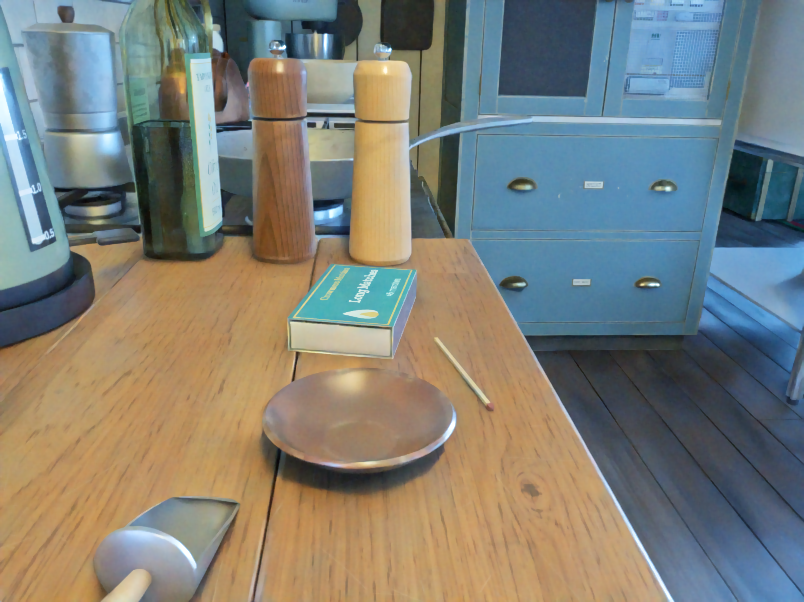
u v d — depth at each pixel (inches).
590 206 93.16
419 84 106.41
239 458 12.56
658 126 89.87
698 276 97.96
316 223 31.94
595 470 12.49
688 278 97.97
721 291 129.17
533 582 9.86
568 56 86.13
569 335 101.73
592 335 101.98
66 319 18.03
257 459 12.55
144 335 17.56
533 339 101.57
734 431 82.15
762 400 89.57
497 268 95.49
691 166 92.09
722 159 92.02
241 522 10.92
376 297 18.07
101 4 52.11
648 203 93.55
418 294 20.87
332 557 10.23
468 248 25.63
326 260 23.82
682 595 57.42
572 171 91.25
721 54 87.09
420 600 9.49
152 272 22.18
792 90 86.63
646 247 95.84
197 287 20.97
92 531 10.64
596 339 102.27
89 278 19.26
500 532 10.85
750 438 80.77
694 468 74.77
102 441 12.97
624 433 81.26
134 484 11.77
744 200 183.46
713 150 91.50
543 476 12.27
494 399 14.87
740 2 84.99
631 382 93.46
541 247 94.81
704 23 90.29
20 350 16.56
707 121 90.20
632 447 78.35
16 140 16.77
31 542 10.37
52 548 10.27
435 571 10.02
